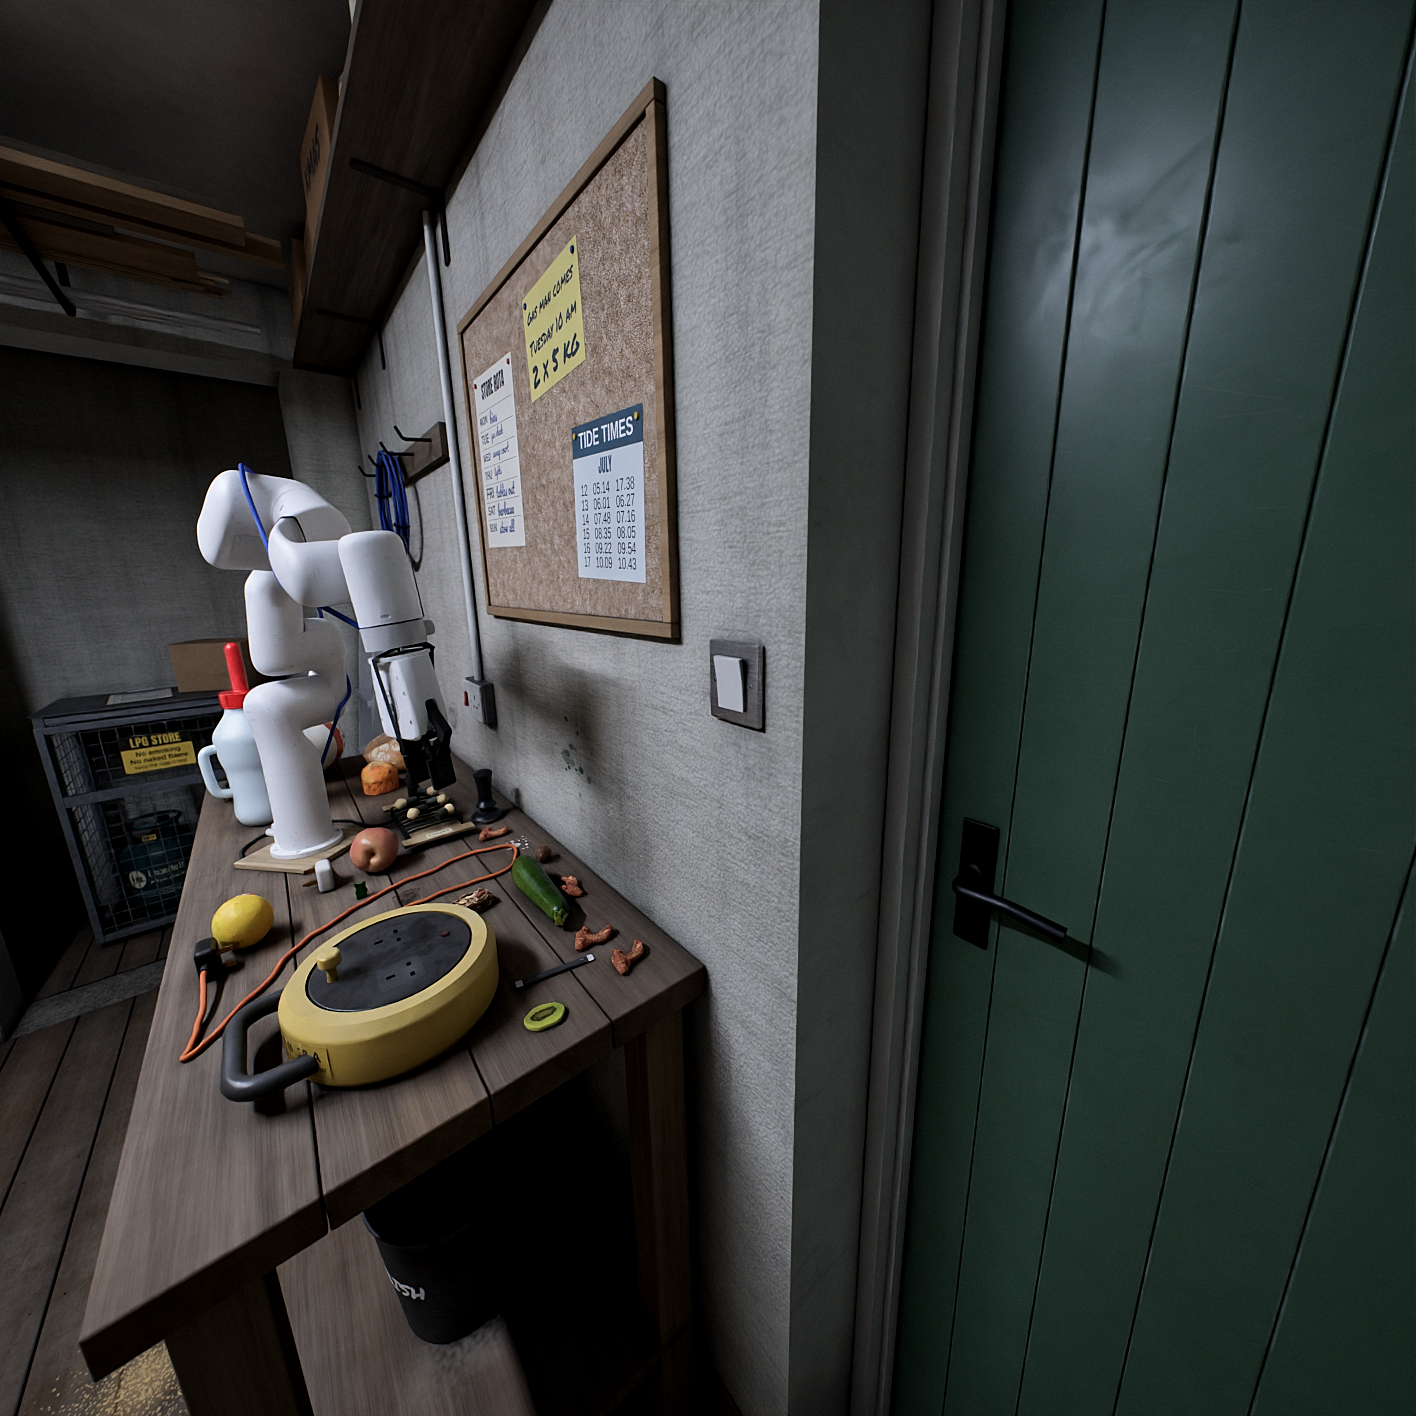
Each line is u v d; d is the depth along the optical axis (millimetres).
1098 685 551
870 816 682
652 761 814
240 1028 628
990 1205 740
